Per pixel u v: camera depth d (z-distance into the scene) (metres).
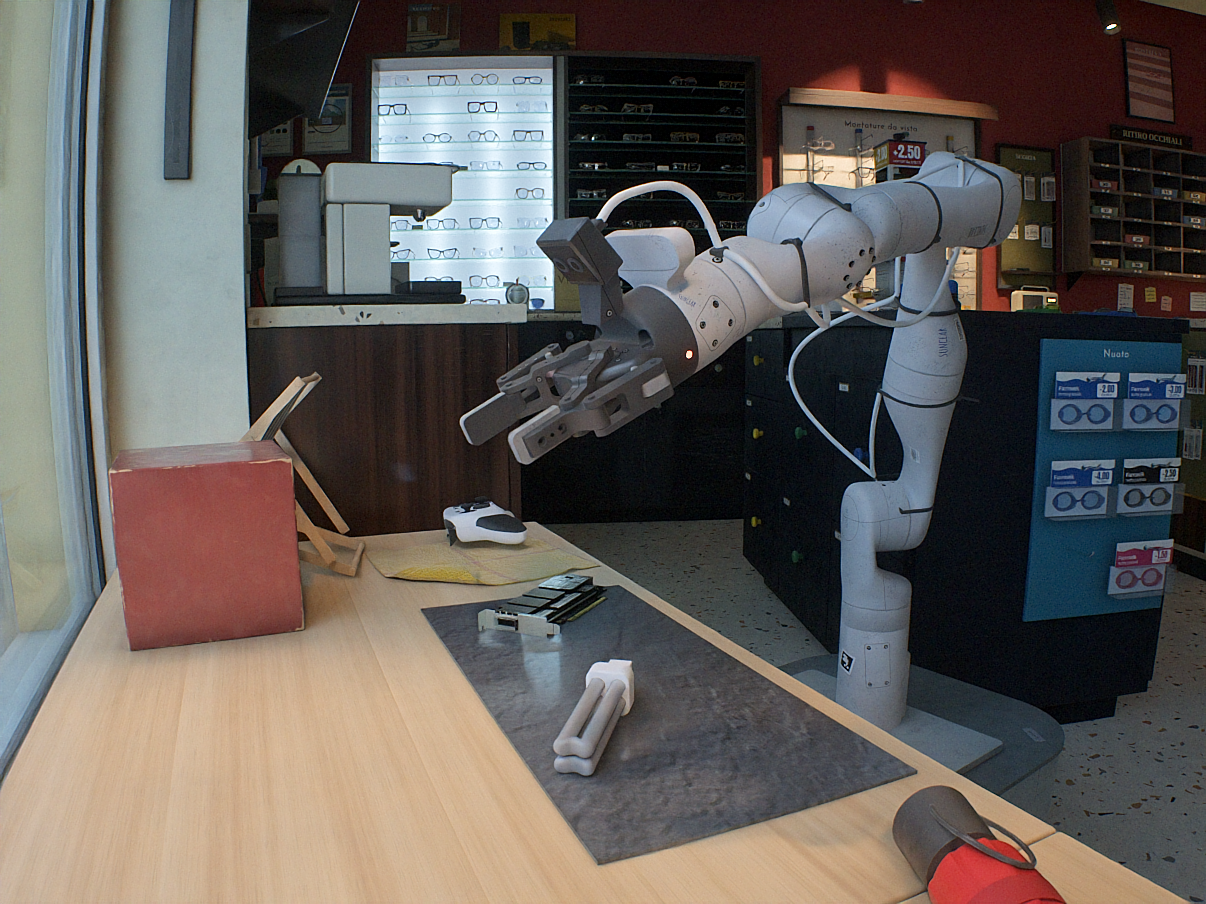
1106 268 4.024
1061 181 4.194
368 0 3.800
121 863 0.408
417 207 1.382
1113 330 1.559
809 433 2.159
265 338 1.216
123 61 0.998
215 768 0.527
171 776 0.511
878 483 1.087
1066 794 1.426
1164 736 1.601
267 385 1.225
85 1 0.925
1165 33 4.136
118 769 0.512
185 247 1.067
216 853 0.430
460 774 0.536
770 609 2.598
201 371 1.096
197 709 0.616
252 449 0.844
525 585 0.967
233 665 0.710
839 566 1.949
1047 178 4.103
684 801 0.498
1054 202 4.181
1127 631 1.651
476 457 1.364
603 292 0.568
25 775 0.488
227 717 0.606
